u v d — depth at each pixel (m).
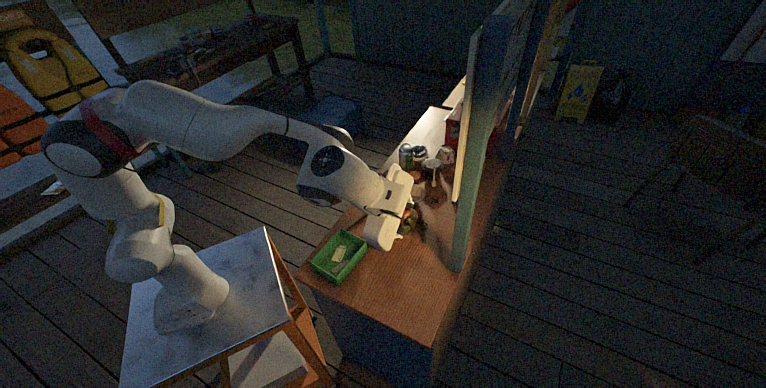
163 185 2.748
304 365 1.403
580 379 1.547
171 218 0.838
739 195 1.709
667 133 2.857
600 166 2.606
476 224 1.201
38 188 2.150
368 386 1.574
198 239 2.301
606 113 2.901
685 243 2.051
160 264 0.754
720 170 1.657
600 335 1.685
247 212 2.463
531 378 1.559
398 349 1.122
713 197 2.309
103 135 0.511
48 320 1.935
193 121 0.548
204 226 2.387
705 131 1.665
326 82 3.976
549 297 1.846
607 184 2.460
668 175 2.489
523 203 2.368
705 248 2.029
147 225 0.762
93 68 2.160
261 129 0.640
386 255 1.126
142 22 2.447
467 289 1.651
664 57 2.801
